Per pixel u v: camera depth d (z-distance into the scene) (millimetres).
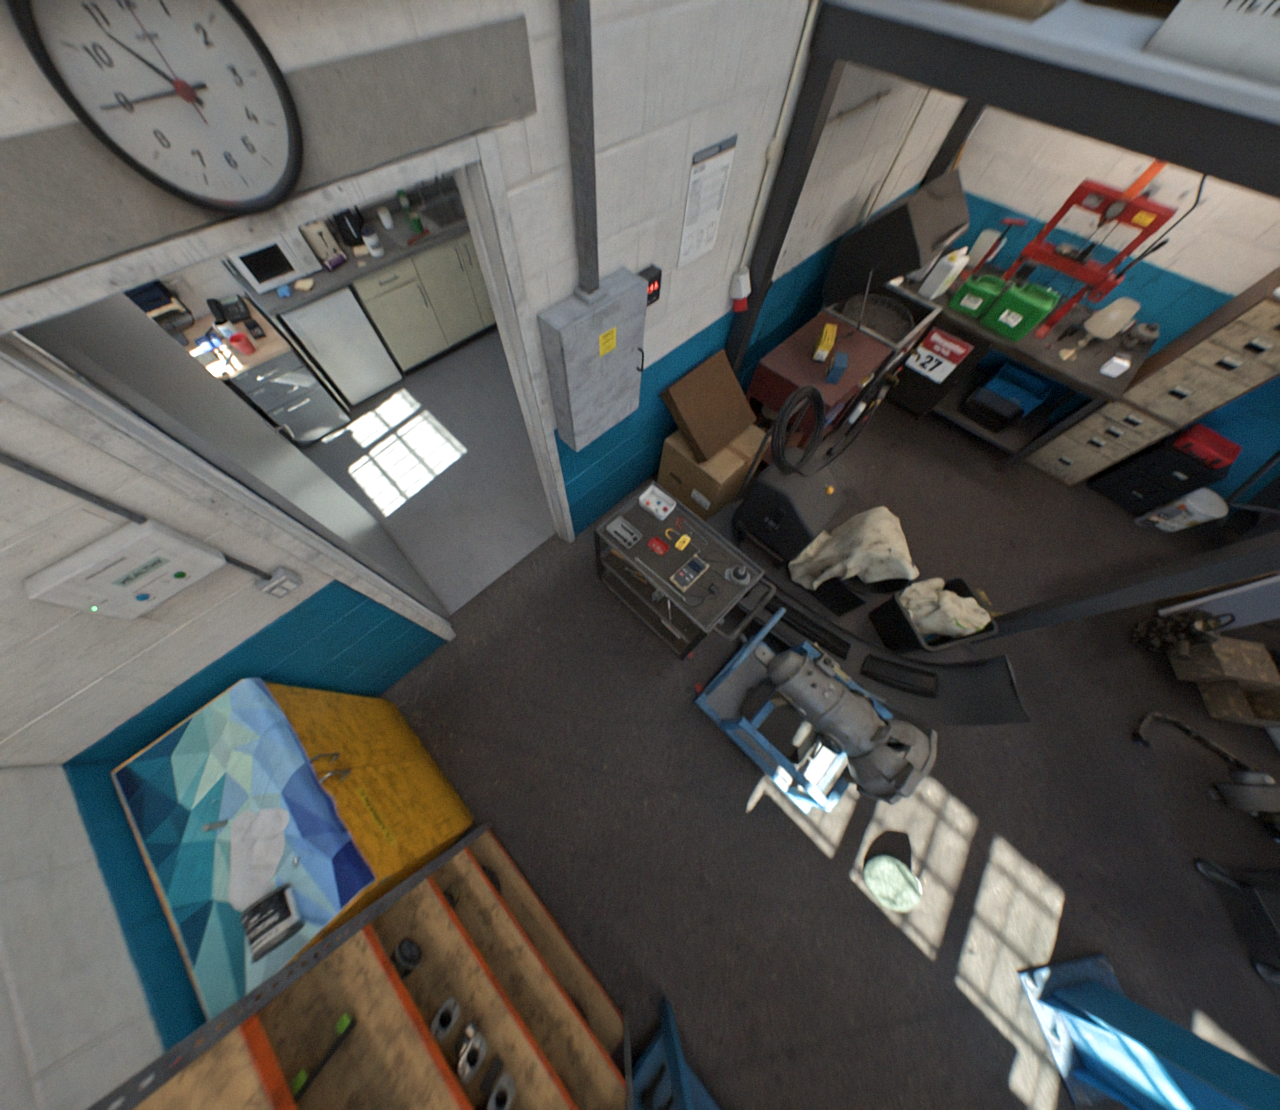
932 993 1861
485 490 3034
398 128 804
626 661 2498
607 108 1067
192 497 977
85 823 1162
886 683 2348
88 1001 923
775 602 2691
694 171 1412
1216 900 2037
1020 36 1085
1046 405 3329
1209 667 2395
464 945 1273
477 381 3539
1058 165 2591
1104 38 1072
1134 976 1902
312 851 1201
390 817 1529
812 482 2310
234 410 1547
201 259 731
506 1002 1226
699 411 2341
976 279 2662
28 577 863
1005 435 3172
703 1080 1724
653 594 2145
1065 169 2582
